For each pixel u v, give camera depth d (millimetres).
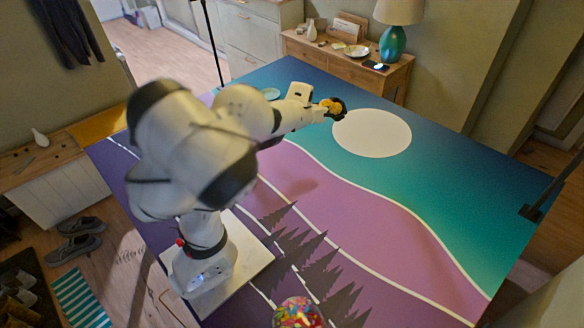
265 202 1157
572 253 1746
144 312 1622
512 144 1904
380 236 1034
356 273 947
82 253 1879
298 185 1209
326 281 934
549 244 1791
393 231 1045
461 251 983
